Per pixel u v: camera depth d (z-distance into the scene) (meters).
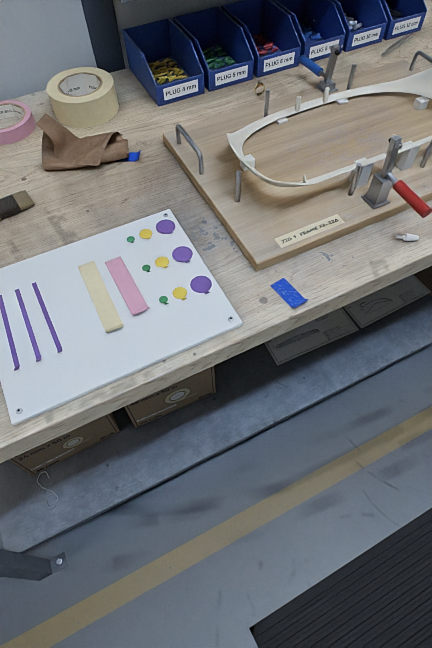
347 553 1.222
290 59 0.892
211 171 0.706
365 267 0.618
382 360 1.324
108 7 0.837
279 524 1.264
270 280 0.607
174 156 0.751
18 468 1.161
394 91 0.806
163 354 0.537
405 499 1.297
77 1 0.810
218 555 1.223
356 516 1.274
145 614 1.150
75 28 0.841
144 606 1.160
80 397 0.516
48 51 0.850
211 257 0.631
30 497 1.121
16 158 0.758
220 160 0.721
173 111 0.829
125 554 1.227
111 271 0.607
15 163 0.751
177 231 0.649
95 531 1.259
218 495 1.309
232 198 0.672
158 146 0.772
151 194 0.705
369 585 1.173
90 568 1.209
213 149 0.737
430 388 1.489
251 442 1.395
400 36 0.977
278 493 1.310
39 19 0.804
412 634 1.116
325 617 1.135
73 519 1.092
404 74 0.858
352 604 1.152
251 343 0.581
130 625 1.138
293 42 0.892
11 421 0.493
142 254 0.625
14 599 1.172
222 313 0.569
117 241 0.639
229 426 1.217
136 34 0.868
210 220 0.672
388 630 1.119
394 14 1.007
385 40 0.968
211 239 0.650
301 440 1.396
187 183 0.718
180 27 0.861
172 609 1.156
